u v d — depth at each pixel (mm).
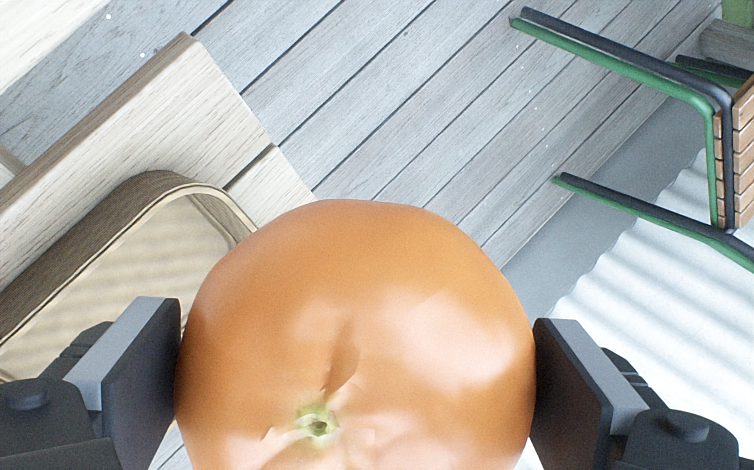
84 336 117
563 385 113
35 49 230
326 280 105
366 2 1209
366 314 102
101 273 620
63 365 106
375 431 103
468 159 1565
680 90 1210
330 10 1186
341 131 1311
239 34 1097
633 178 1846
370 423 103
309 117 1260
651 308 1652
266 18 1111
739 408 1459
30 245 576
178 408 116
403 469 104
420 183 1508
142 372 107
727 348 1531
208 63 593
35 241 576
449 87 1423
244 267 113
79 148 563
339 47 1220
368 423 103
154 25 1012
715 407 1461
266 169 681
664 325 1604
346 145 1335
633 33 1710
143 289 654
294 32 1153
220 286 114
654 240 1743
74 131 578
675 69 1182
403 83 1346
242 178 671
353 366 102
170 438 1422
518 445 114
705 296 1612
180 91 590
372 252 108
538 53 1537
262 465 108
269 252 112
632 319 1642
